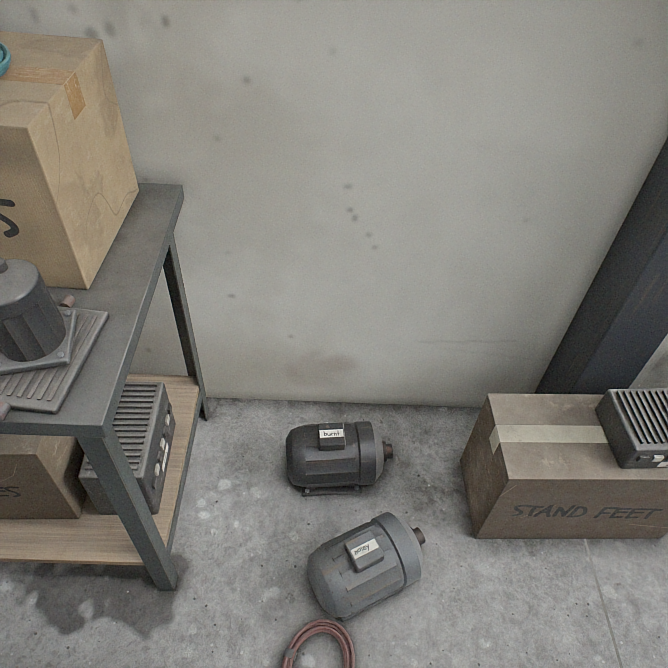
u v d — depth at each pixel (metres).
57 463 1.224
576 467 1.326
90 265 0.986
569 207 1.268
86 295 0.979
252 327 1.572
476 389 1.771
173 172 1.213
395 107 1.101
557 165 1.190
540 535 1.541
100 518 1.354
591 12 0.973
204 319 1.550
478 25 0.991
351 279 1.435
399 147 1.164
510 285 1.444
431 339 1.600
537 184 1.225
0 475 1.185
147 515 1.158
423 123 1.125
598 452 1.356
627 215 1.274
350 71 1.051
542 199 1.253
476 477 1.540
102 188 1.009
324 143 1.159
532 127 1.129
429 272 1.415
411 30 0.998
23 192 0.843
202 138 1.154
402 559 1.329
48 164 0.823
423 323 1.552
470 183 1.225
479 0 0.962
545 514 1.443
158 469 1.325
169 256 1.315
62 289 0.985
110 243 1.062
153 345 1.633
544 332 1.573
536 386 1.756
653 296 1.260
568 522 1.482
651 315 1.304
